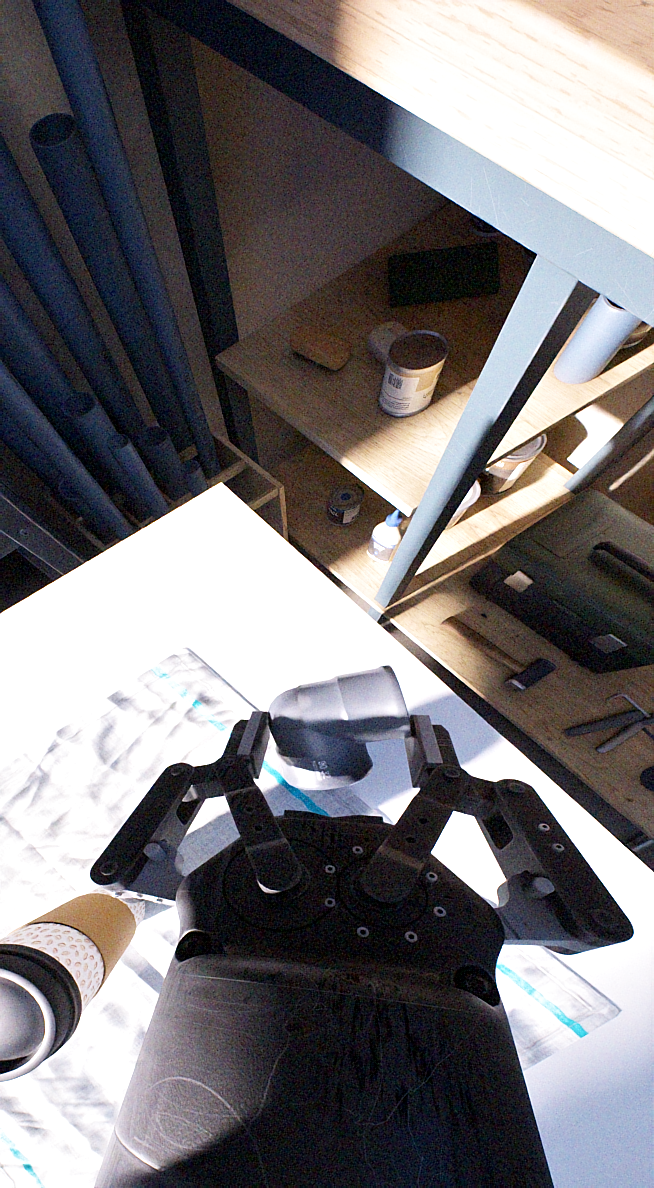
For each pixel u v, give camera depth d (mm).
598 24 170
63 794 270
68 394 535
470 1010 67
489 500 882
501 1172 52
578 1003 226
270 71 288
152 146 432
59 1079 255
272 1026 61
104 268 446
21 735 278
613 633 695
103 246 427
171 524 278
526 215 251
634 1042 222
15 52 345
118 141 326
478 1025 66
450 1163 50
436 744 146
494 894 236
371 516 909
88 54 284
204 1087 58
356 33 216
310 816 124
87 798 268
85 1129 250
